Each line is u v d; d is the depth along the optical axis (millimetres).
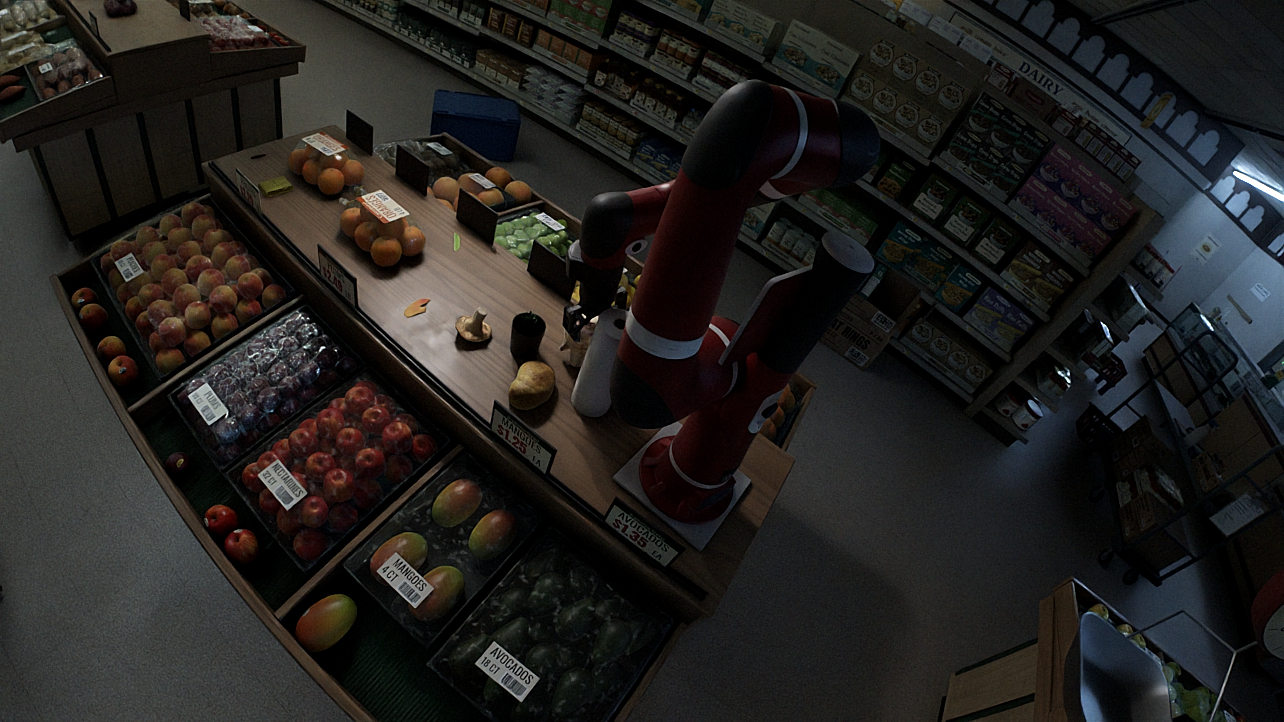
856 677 1898
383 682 795
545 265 1325
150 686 1023
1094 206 2554
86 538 1162
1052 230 2750
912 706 1875
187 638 1159
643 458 1080
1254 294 7692
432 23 4206
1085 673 910
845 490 2583
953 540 2614
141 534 1267
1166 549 2638
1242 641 2995
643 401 727
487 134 3321
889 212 3559
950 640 2162
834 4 3012
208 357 978
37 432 1249
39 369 1373
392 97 3652
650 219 891
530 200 1924
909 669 1994
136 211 1910
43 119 1256
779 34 3106
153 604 1164
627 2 3657
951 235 3062
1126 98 6561
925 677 1988
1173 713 1169
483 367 1109
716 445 928
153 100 1644
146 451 806
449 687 830
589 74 3737
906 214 3110
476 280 1277
